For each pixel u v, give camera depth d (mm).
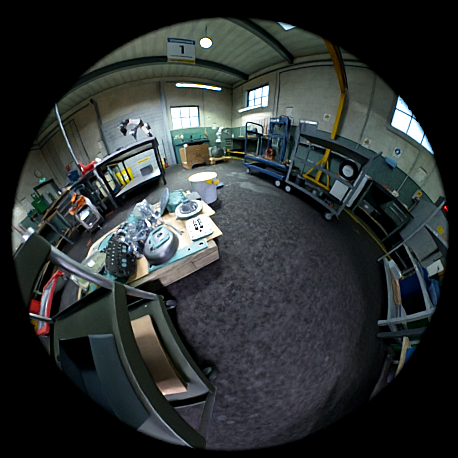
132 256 355
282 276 480
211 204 904
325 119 686
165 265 356
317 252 564
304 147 1638
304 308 344
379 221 679
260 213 824
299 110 956
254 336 289
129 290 153
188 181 1372
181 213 514
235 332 306
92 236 624
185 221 540
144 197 1155
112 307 89
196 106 1754
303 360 153
